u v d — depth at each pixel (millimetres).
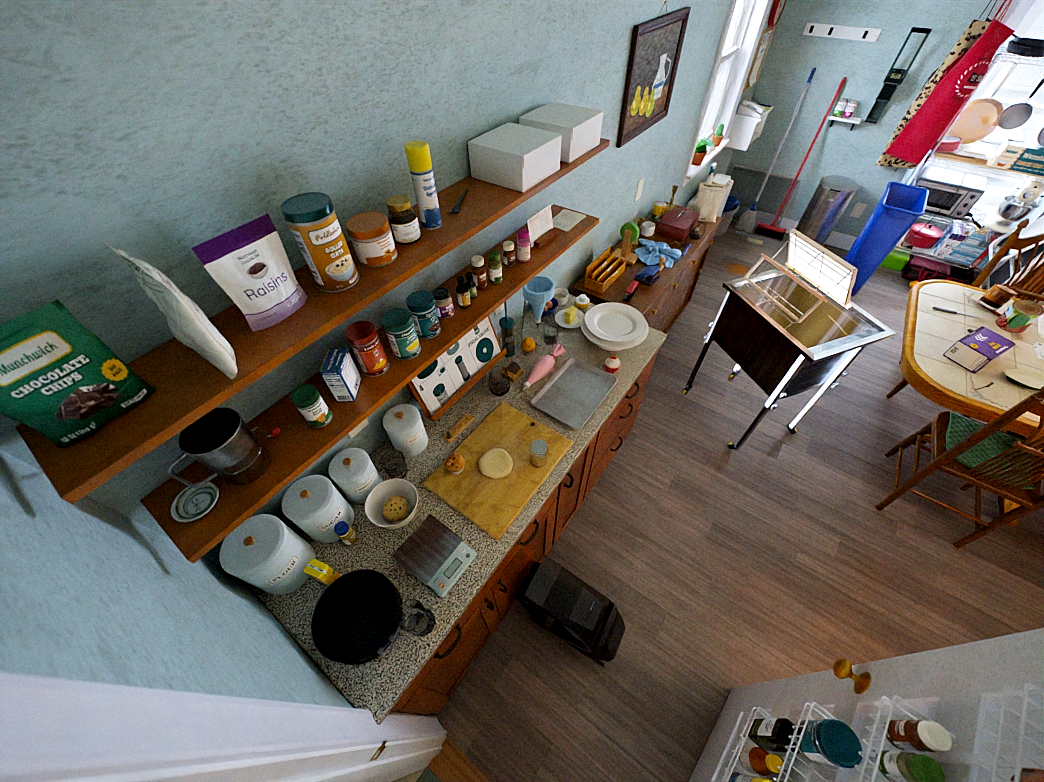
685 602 1999
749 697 1552
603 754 1646
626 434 2416
